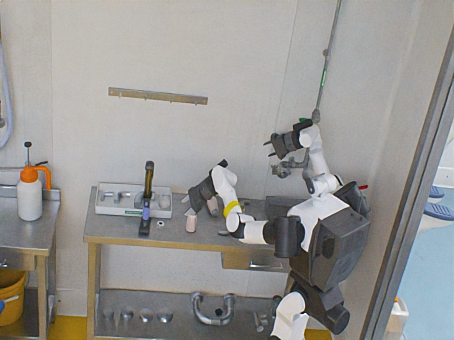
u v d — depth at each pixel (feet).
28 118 10.950
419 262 15.982
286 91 11.013
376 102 11.228
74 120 11.024
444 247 16.619
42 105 10.849
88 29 10.257
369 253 11.943
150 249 12.479
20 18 10.099
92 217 10.765
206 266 12.774
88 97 10.831
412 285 15.247
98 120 11.053
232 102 11.049
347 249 8.584
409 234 10.743
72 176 11.564
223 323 12.129
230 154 11.552
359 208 8.977
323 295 9.124
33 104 10.829
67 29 10.235
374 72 10.945
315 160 10.167
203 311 12.418
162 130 11.227
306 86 10.991
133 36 10.361
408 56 10.731
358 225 8.626
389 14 10.457
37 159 11.349
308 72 10.866
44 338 11.559
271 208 11.648
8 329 11.595
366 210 9.323
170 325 12.017
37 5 10.017
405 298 14.847
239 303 12.724
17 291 11.436
